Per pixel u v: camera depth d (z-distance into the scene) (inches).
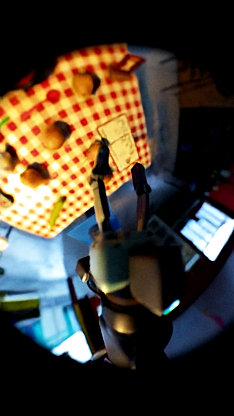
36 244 43.47
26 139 6.61
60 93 5.70
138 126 13.11
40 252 48.33
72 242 61.43
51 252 54.45
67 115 7.60
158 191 88.33
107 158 3.01
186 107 36.57
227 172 43.41
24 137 6.36
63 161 10.62
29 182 7.80
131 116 11.45
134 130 13.26
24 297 67.16
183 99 34.26
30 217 11.66
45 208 12.61
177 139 58.31
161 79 25.53
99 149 2.95
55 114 6.86
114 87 7.69
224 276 51.41
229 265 56.07
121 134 12.61
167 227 95.06
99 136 11.23
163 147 55.96
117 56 4.92
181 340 27.73
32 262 48.23
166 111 39.14
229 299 30.15
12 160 6.44
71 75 4.91
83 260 3.96
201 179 62.92
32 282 60.25
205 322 29.29
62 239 54.03
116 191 57.05
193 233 102.09
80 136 9.94
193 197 111.77
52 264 62.60
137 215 3.36
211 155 52.87
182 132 50.80
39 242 44.08
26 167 8.17
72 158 11.08
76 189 14.16
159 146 53.53
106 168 2.80
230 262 57.76
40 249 47.11
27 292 64.78
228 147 32.91
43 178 9.32
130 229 100.42
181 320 45.42
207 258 76.86
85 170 13.20
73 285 88.73
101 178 2.53
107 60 5.00
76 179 13.20
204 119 33.95
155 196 90.87
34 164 8.61
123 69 5.70
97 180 2.46
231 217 89.71
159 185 82.58
